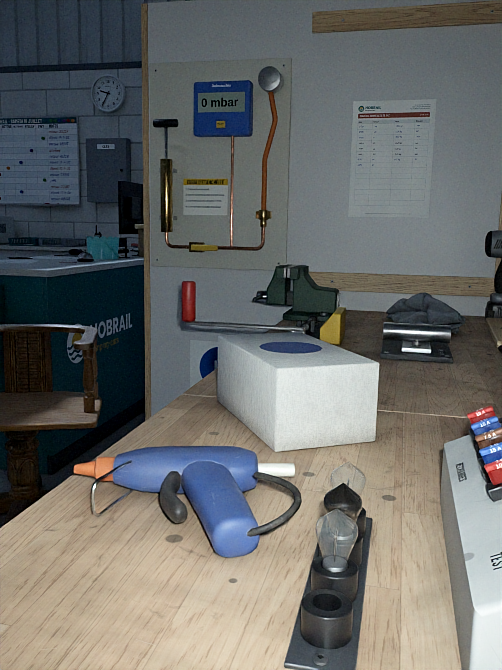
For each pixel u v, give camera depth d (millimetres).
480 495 401
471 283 1674
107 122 5472
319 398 640
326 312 1520
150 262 1885
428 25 1601
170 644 342
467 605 317
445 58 1614
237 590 394
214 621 363
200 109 1722
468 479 432
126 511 498
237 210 1782
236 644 343
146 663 327
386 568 422
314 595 353
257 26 1708
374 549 447
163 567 418
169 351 1916
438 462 616
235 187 1773
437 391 886
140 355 3767
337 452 638
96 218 5638
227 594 389
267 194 1756
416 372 1001
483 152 1628
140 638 347
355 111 1684
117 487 543
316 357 677
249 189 1765
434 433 703
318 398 639
